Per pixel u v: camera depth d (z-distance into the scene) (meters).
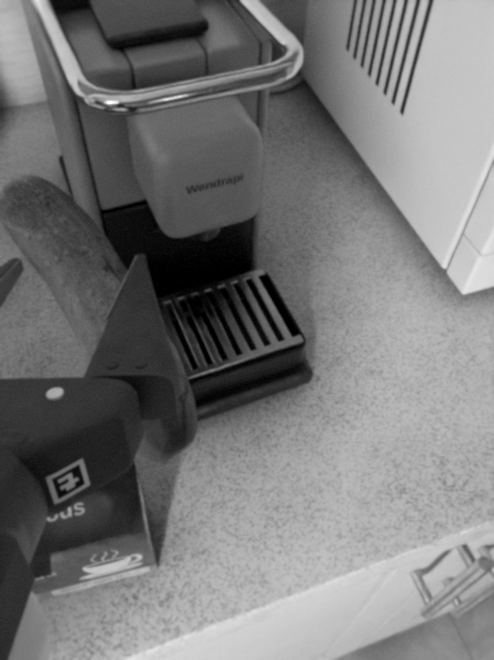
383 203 0.605
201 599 0.378
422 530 0.408
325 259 0.557
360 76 0.584
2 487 0.167
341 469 0.433
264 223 0.583
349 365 0.487
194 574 0.387
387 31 0.520
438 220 0.520
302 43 0.751
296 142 0.661
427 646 1.186
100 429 0.193
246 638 0.615
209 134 0.314
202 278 0.494
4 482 0.169
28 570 0.141
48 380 0.207
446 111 0.472
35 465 0.183
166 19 0.346
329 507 0.416
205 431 0.448
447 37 0.448
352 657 1.171
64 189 0.605
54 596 0.375
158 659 0.387
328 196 0.609
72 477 0.193
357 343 0.500
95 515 0.328
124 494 0.336
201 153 0.311
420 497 0.422
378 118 0.572
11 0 0.604
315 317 0.516
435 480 0.430
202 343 0.466
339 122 0.652
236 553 0.396
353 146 0.660
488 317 0.520
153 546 0.380
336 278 0.543
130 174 0.387
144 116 0.324
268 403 0.464
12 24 0.622
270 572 0.389
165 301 0.455
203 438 0.445
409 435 0.451
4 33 0.626
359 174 0.631
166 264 0.464
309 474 0.430
